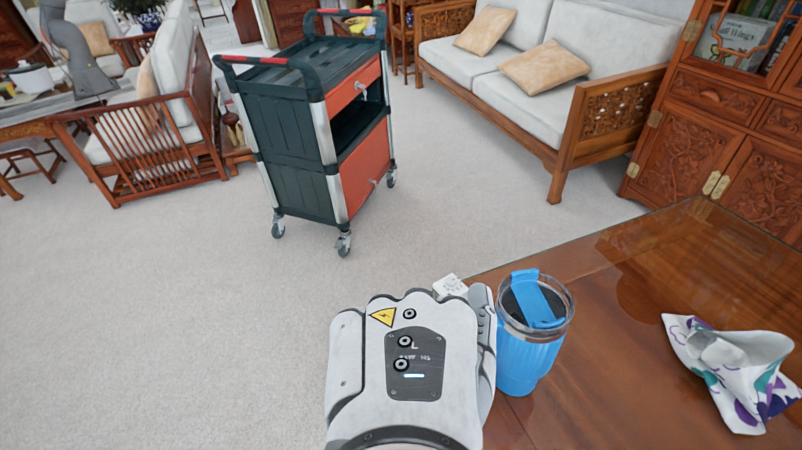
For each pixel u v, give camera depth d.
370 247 2.087
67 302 1.955
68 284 2.053
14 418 1.511
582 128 1.971
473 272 1.895
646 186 2.057
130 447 1.394
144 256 2.176
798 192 1.441
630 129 2.072
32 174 2.789
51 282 2.075
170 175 2.645
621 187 2.206
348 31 4.032
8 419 1.510
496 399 0.631
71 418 1.493
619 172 2.427
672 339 0.665
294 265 2.029
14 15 3.978
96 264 2.156
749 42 1.479
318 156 1.709
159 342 1.728
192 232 2.306
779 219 1.523
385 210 2.321
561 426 0.593
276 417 1.434
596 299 0.764
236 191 2.603
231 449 1.361
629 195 2.174
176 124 2.414
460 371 0.162
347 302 1.816
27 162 3.172
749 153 1.548
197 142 2.561
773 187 1.510
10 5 3.961
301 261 2.047
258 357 1.631
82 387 1.589
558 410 0.611
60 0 2.322
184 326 1.784
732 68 1.522
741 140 1.562
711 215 0.919
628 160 2.519
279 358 1.620
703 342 0.655
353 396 0.155
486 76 2.649
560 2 2.482
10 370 1.678
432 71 3.268
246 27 5.321
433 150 2.809
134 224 2.411
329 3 5.116
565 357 0.677
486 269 1.903
